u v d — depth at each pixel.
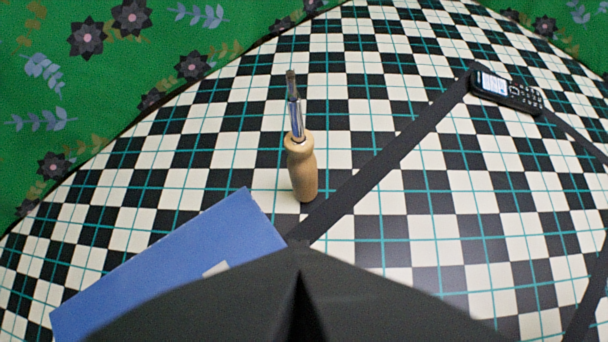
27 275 0.315
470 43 0.489
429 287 0.280
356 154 0.373
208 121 0.427
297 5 0.519
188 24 0.400
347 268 0.059
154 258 0.313
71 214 0.363
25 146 0.325
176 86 0.475
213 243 0.318
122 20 0.336
